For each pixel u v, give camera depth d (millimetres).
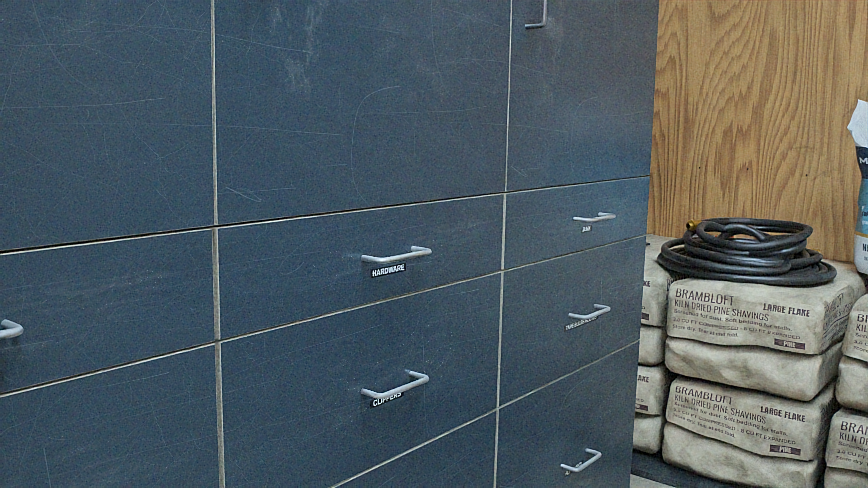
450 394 1267
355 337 1082
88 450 793
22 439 738
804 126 2774
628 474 1862
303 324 1005
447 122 1184
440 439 1260
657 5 1701
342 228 1039
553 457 1561
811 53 2732
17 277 719
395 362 1153
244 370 939
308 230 993
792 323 1924
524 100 1338
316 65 973
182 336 866
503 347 1373
